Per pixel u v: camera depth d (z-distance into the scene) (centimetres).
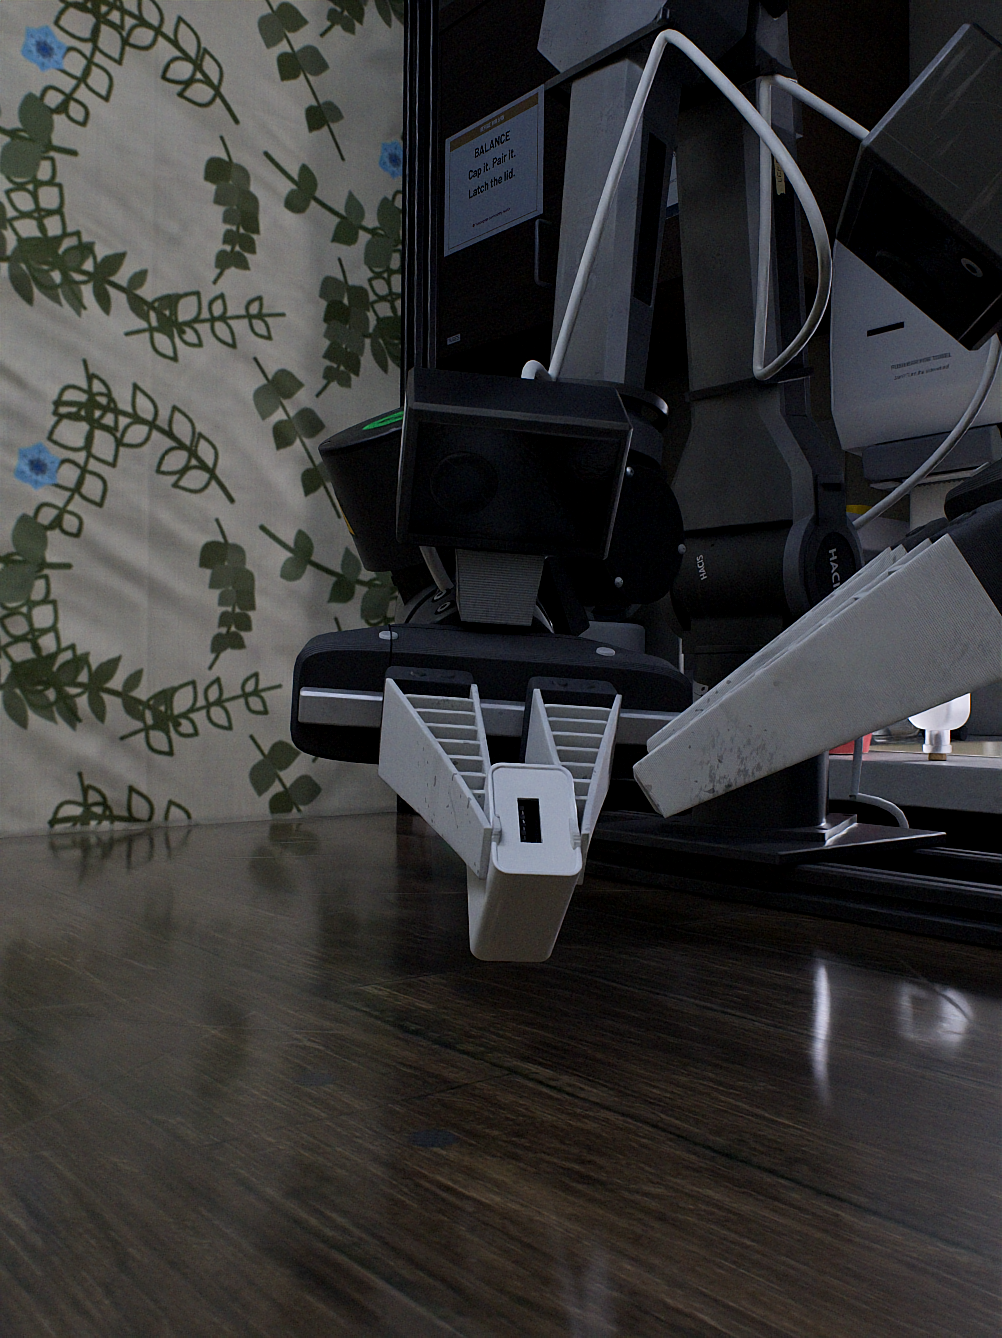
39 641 77.4
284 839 76.4
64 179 78.4
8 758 76.2
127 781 81.0
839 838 57.1
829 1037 33.8
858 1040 33.5
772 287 57.3
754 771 26.1
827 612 30.4
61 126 78.2
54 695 78.0
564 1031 34.2
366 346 92.4
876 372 173.9
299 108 88.9
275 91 87.7
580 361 51.1
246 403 86.3
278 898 55.2
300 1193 23.1
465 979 40.2
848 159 186.4
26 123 76.9
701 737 26.4
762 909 53.4
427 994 38.2
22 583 76.8
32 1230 21.4
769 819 57.7
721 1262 20.5
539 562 38.8
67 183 78.5
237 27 85.8
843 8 185.8
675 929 48.9
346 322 91.3
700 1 50.8
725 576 58.9
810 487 56.9
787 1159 25.0
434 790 31.7
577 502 37.5
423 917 51.0
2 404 76.0
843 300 178.4
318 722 36.5
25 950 44.0
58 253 78.1
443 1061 31.4
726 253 58.0
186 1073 30.2
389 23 93.7
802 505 57.0
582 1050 32.5
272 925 49.0
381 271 93.2
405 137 94.0
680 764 26.7
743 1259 20.6
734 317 58.1
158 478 82.3
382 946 45.2
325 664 36.6
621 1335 18.1
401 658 36.8
